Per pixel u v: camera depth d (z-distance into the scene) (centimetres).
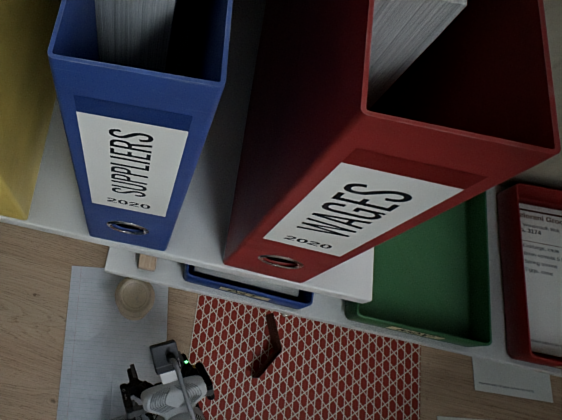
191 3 60.7
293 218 33.6
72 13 24.8
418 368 115.1
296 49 36.5
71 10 24.5
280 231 36.6
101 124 27.0
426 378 114.5
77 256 125.5
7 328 119.7
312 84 29.8
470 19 27.9
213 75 24.8
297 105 32.4
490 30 25.9
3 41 36.0
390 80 30.5
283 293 81.3
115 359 116.8
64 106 26.1
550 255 83.9
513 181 87.5
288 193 30.4
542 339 79.4
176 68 57.6
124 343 118.0
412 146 22.2
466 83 27.2
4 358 117.4
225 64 21.9
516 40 23.8
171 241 50.6
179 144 27.3
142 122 25.8
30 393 114.7
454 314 81.4
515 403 112.5
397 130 21.4
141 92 23.2
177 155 28.7
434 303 82.0
